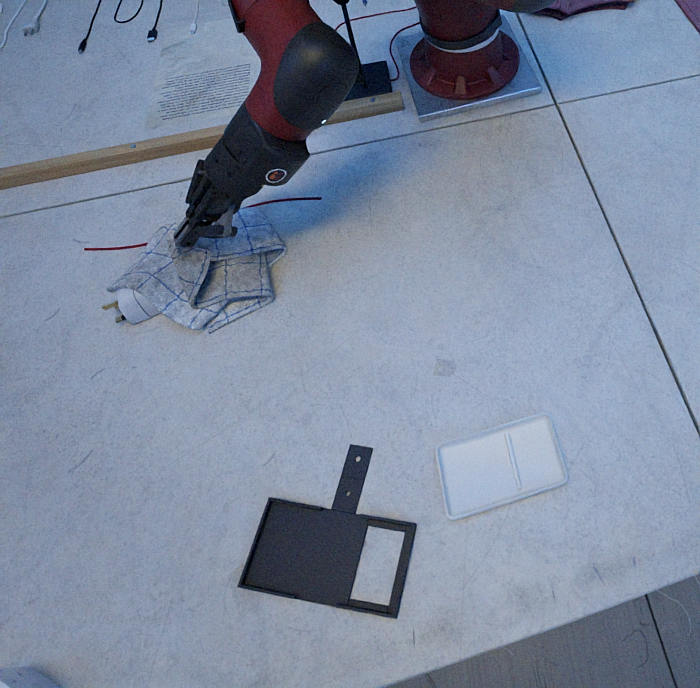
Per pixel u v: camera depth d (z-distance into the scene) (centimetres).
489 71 104.4
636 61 112.9
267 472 64.7
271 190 91.5
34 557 58.2
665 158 96.5
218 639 54.3
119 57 112.8
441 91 103.1
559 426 68.5
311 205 89.7
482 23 97.1
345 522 61.2
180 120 101.5
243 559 59.0
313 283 80.8
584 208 89.7
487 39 100.3
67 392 70.0
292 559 58.8
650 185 92.8
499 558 59.5
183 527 60.7
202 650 53.7
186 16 121.8
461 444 66.7
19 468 64.0
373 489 63.8
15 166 90.4
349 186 92.2
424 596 57.2
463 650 54.3
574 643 109.4
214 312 75.5
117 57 112.8
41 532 59.8
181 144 94.8
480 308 78.6
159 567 58.2
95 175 93.1
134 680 51.8
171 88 106.9
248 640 54.4
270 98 63.5
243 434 67.4
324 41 63.3
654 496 63.5
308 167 94.7
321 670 53.0
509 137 99.4
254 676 52.5
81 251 83.6
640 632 110.5
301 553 59.2
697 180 93.5
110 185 91.8
